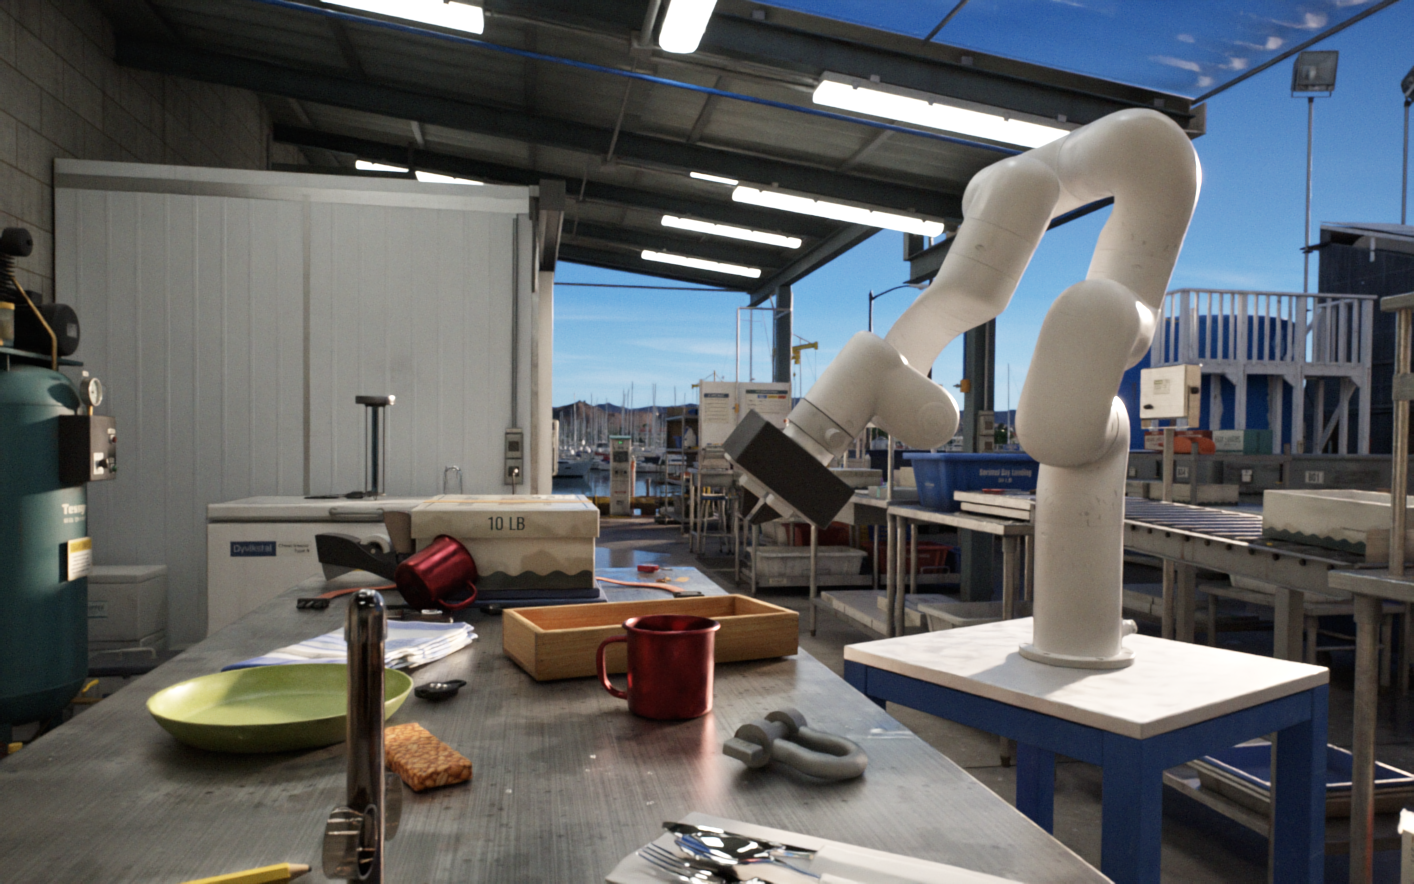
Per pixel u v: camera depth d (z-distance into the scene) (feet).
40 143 13.543
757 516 3.519
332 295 14.516
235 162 22.451
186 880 1.705
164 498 14.158
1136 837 2.741
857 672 3.685
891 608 14.442
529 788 2.182
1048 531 3.507
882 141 16.325
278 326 14.386
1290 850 3.422
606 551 32.773
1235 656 3.617
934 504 13.459
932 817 2.035
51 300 13.870
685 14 10.844
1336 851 7.103
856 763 2.255
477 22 11.839
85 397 10.334
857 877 1.708
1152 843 2.775
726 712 2.824
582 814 2.032
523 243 15.025
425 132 25.523
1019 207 3.296
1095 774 10.740
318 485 14.547
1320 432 44.079
